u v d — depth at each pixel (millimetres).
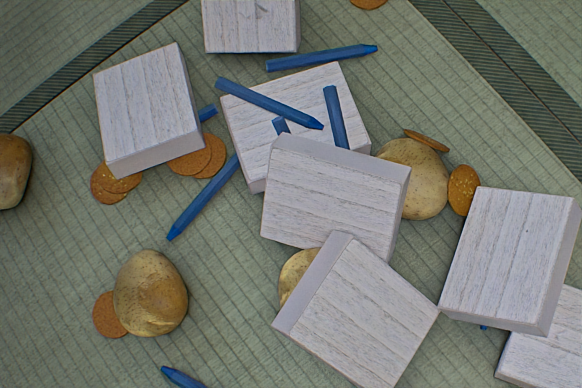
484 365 779
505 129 855
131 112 818
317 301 692
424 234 820
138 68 845
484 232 778
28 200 836
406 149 789
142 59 850
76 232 824
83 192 838
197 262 813
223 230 823
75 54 893
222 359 782
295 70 879
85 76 883
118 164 798
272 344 787
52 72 886
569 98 865
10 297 802
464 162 844
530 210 766
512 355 749
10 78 886
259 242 819
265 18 843
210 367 780
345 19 899
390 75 876
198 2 910
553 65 878
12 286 806
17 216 831
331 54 871
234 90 812
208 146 842
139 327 748
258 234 822
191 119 806
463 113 861
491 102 865
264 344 787
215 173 837
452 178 797
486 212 786
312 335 693
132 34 898
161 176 843
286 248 817
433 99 866
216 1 832
